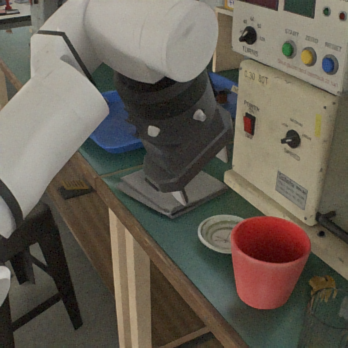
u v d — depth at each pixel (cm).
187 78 37.9
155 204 84.9
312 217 74.6
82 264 184.1
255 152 83.3
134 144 104.0
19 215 33.4
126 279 115.4
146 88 42.2
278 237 67.1
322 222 67.1
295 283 62.4
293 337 59.5
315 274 70.1
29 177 33.3
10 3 274.8
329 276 68.4
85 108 35.0
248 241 67.4
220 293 66.8
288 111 73.1
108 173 96.7
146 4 35.8
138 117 44.9
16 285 172.4
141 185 90.1
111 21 37.4
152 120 44.3
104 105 36.3
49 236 134.4
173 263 72.5
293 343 58.6
